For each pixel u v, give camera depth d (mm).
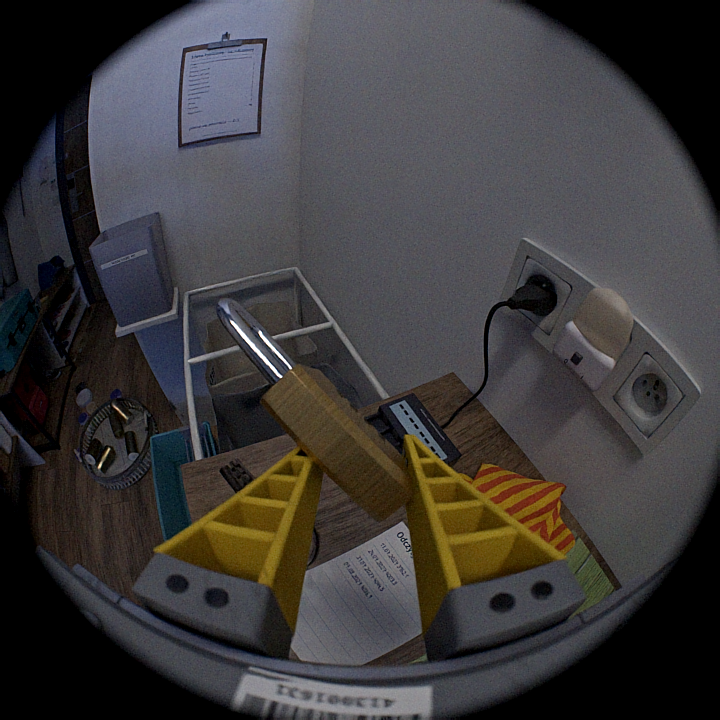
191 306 803
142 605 518
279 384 83
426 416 303
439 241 352
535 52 118
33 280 1137
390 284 486
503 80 170
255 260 858
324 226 676
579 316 181
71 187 1137
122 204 525
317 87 495
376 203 452
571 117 136
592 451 211
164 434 900
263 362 88
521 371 287
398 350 520
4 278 676
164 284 623
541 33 94
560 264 205
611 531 177
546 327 237
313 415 81
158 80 346
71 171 1064
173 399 1020
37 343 1051
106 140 376
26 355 1017
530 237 233
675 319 117
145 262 551
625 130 97
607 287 174
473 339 346
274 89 528
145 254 539
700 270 84
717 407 77
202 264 775
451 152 278
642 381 159
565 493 244
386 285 499
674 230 98
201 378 1033
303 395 82
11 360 593
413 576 194
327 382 109
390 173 393
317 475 92
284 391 83
